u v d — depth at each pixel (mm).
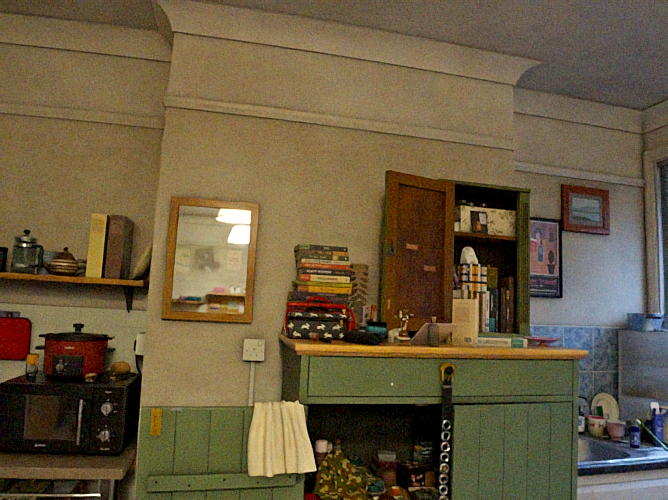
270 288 2011
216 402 1916
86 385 1712
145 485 1318
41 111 2134
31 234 2089
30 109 2122
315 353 1515
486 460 1587
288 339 1682
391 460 1914
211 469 1374
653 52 2164
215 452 1382
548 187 2702
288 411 1446
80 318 2091
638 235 2811
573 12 1919
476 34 2131
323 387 1515
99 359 1849
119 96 2236
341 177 2131
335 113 2157
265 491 1411
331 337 1729
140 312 2150
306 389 1503
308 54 2158
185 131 2001
